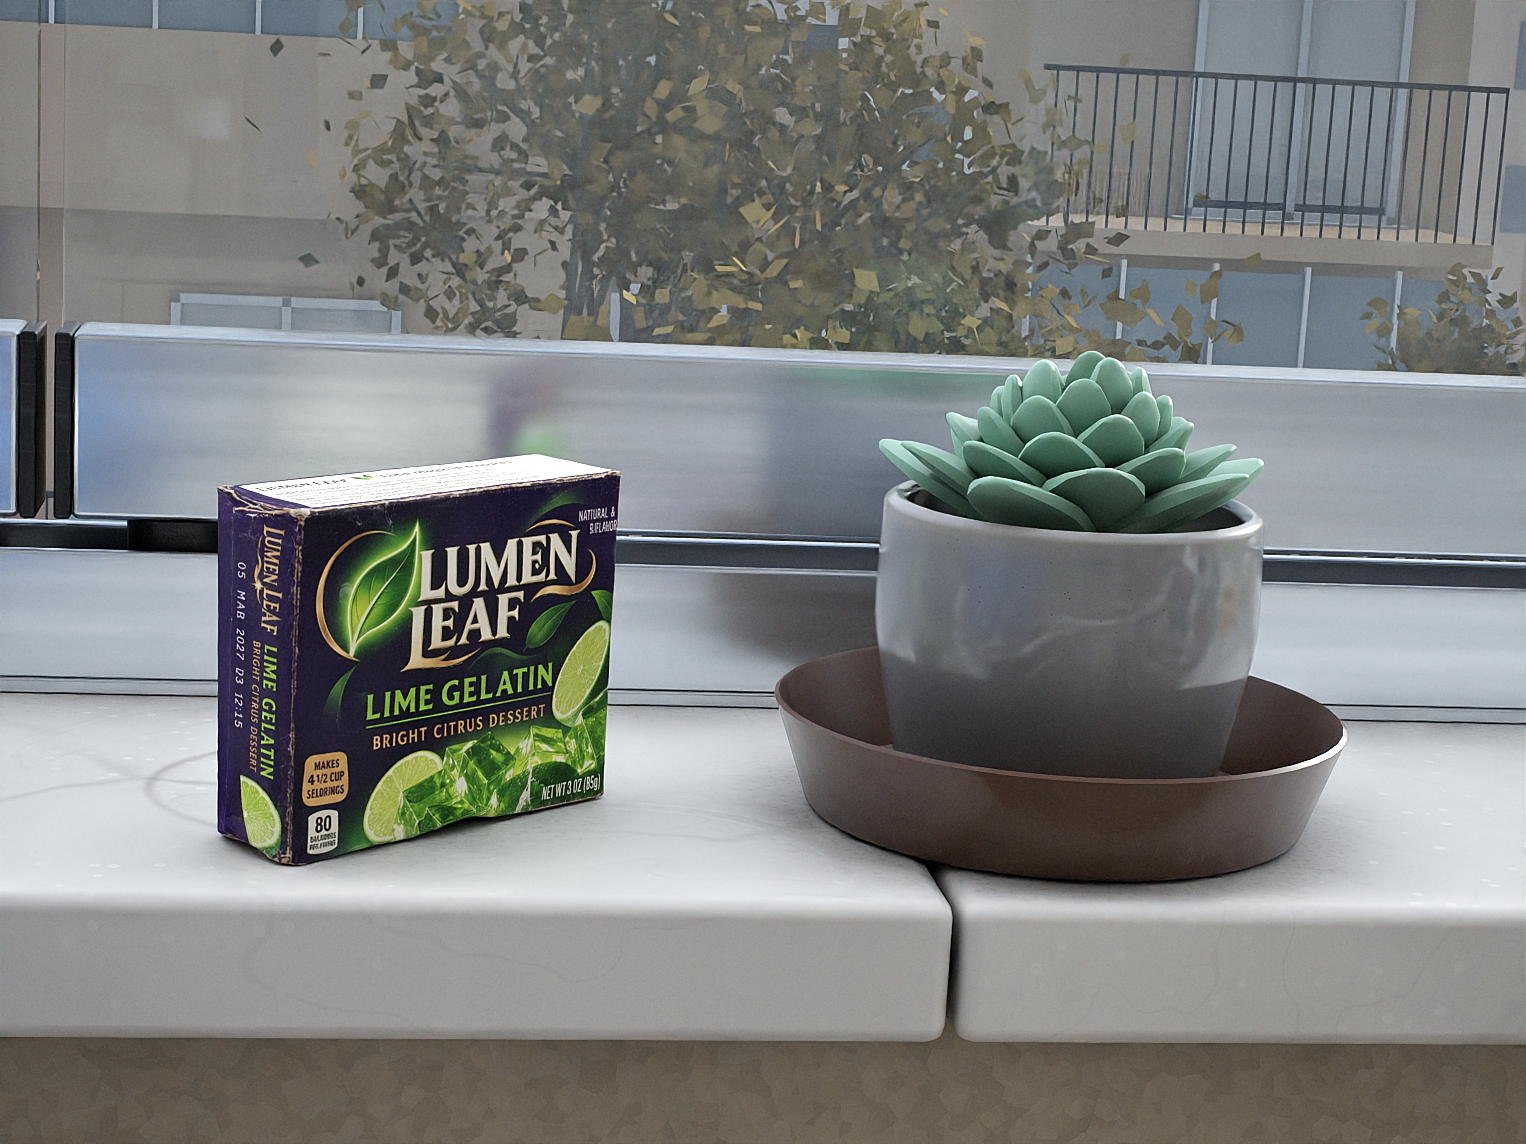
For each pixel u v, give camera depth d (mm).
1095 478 603
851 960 583
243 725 585
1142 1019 593
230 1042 611
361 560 580
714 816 635
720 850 610
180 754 660
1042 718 609
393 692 593
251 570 578
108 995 564
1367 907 597
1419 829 655
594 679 634
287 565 572
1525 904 604
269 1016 569
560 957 575
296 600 572
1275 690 678
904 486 648
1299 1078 644
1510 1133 654
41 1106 608
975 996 588
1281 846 621
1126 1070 638
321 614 576
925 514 616
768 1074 628
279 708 578
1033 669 605
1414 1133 650
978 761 618
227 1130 615
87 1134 611
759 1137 630
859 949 582
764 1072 628
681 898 578
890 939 583
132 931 562
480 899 572
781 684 653
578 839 612
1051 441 611
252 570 578
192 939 564
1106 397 622
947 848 603
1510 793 690
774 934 579
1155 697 609
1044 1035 592
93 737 670
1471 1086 650
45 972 562
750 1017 582
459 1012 574
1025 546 601
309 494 585
